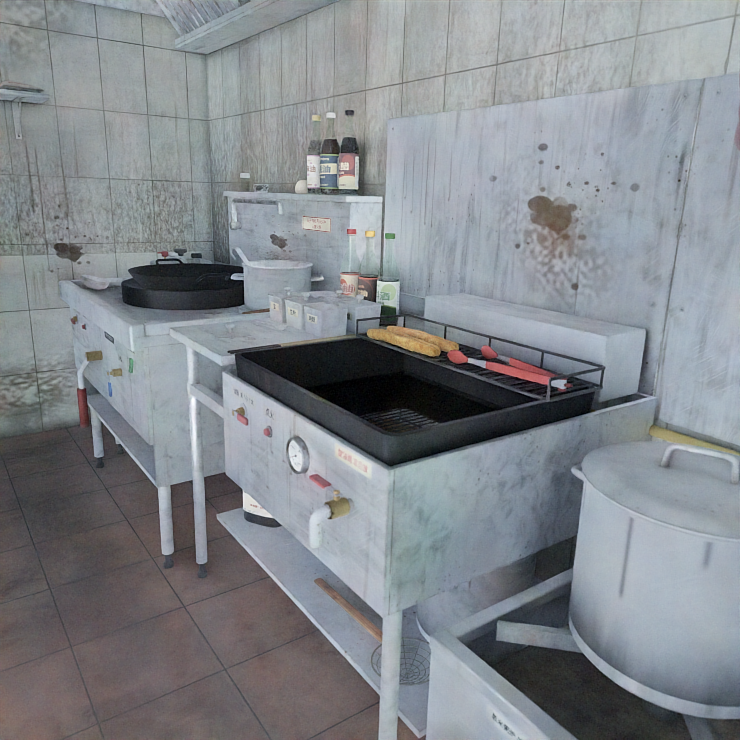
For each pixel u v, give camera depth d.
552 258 1.600
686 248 1.322
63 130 2.893
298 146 2.549
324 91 2.347
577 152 1.503
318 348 1.617
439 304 1.720
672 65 1.303
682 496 0.934
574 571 1.095
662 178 1.345
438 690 1.115
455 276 1.896
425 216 1.972
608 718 1.098
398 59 1.987
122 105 3.006
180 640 1.717
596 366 1.296
